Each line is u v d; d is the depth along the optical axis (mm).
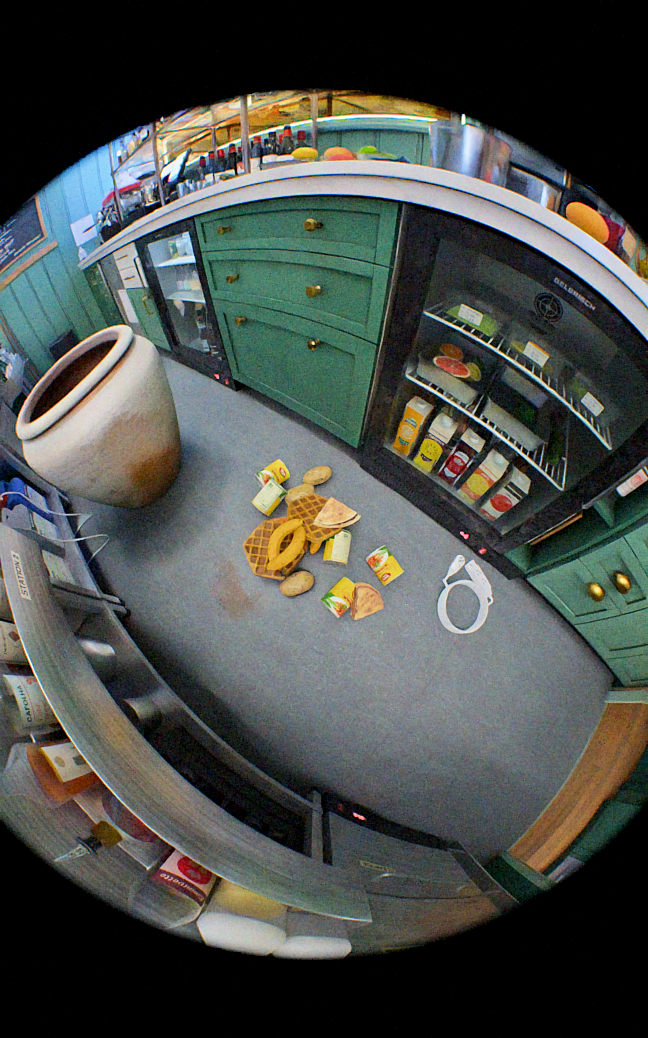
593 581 473
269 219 337
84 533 889
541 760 505
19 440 632
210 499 943
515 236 137
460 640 748
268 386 954
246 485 964
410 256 295
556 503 474
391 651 745
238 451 1024
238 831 173
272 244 402
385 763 597
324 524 785
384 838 367
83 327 1366
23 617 198
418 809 504
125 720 242
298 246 383
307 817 408
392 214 228
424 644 750
